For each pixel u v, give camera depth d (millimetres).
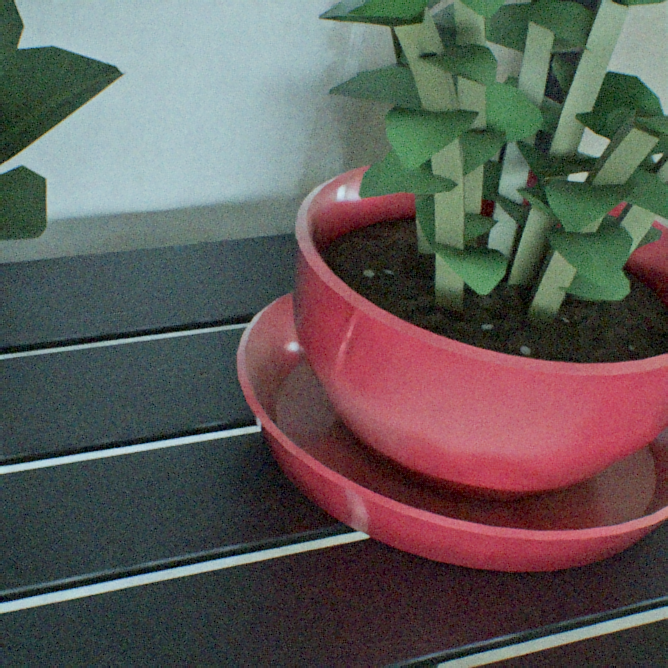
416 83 429
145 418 506
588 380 443
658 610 924
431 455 465
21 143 377
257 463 497
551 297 475
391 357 450
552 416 448
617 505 500
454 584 465
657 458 523
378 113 664
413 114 432
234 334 554
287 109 643
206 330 679
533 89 494
